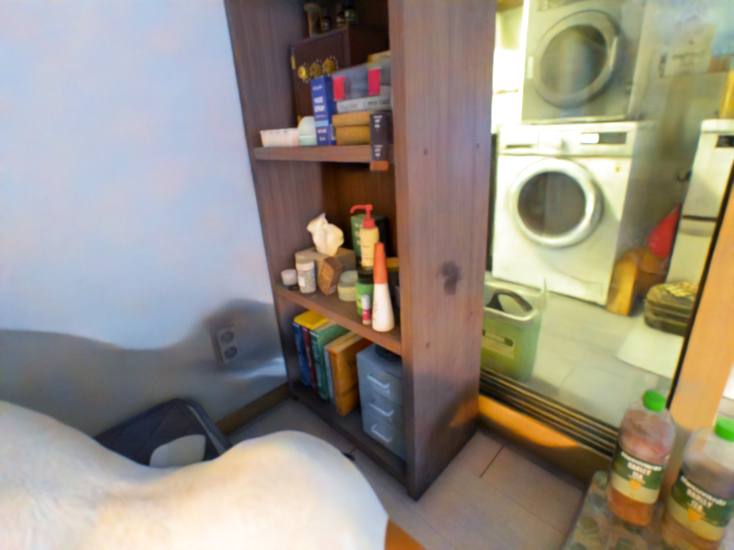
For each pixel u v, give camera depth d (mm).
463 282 818
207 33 848
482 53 691
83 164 733
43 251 716
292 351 1174
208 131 895
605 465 834
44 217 707
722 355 623
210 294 983
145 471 510
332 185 1157
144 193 822
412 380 749
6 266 681
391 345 767
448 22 600
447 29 602
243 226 1013
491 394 1042
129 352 866
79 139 721
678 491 584
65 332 768
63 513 429
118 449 736
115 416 871
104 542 428
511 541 780
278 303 1098
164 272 887
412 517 839
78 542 423
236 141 950
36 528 406
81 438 517
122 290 829
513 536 789
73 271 757
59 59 676
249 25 871
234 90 919
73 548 417
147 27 763
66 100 695
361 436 999
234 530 385
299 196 1075
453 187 710
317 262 1022
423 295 710
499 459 974
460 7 615
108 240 790
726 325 608
